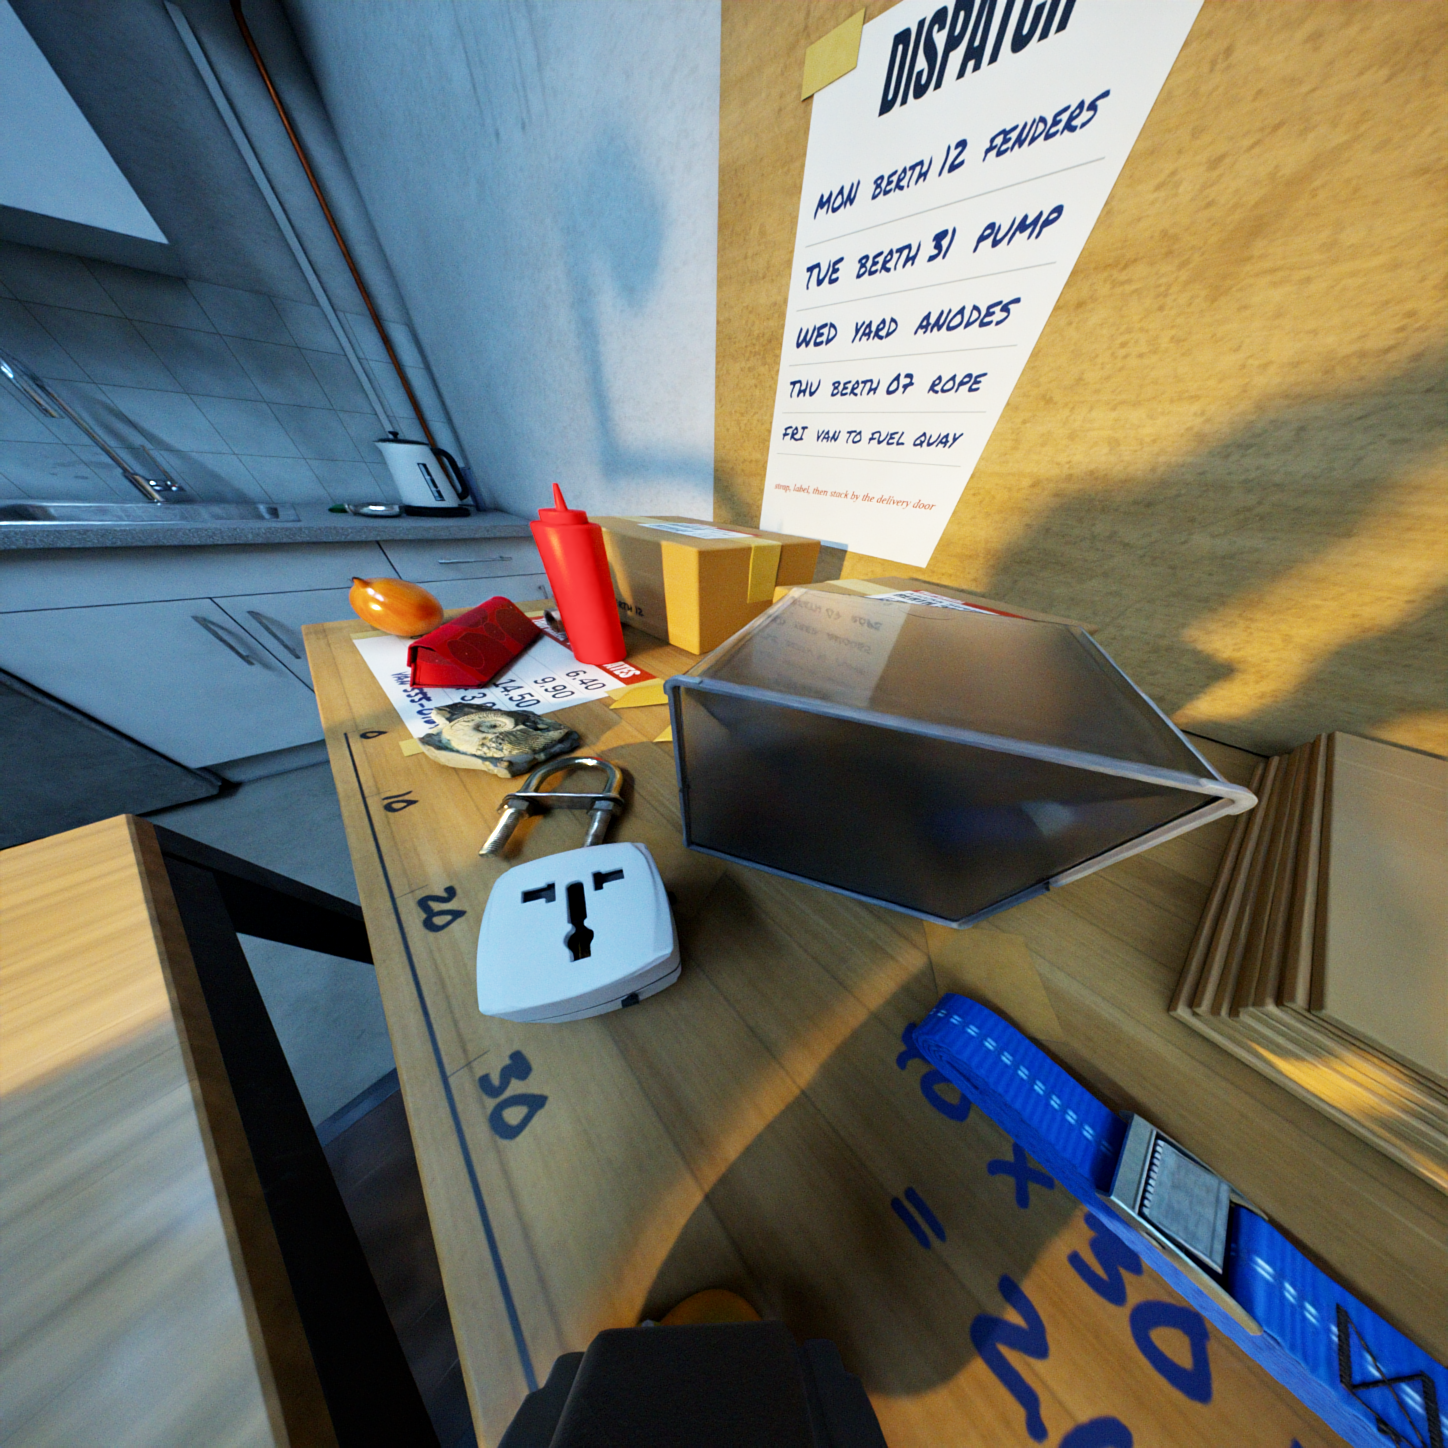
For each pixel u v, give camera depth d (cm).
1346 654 28.3
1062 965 17.7
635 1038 14.4
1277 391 24.9
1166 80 22.5
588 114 47.5
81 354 90.0
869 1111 13.1
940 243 31.9
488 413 109.1
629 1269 10.3
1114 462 31.4
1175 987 17.2
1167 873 22.5
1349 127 19.9
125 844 21.8
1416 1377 8.4
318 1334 11.2
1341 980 13.1
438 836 21.4
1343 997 12.7
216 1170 12.4
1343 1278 10.9
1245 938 17.3
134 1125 13.0
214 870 25.6
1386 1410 8.1
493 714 28.1
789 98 33.7
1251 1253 9.5
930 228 31.8
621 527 43.3
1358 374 22.9
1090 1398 9.2
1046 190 27.1
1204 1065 14.8
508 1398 8.8
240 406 106.5
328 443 119.5
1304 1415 9.2
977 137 28.0
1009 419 34.4
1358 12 18.6
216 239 90.5
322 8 71.3
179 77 78.2
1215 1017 14.9
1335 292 22.2
